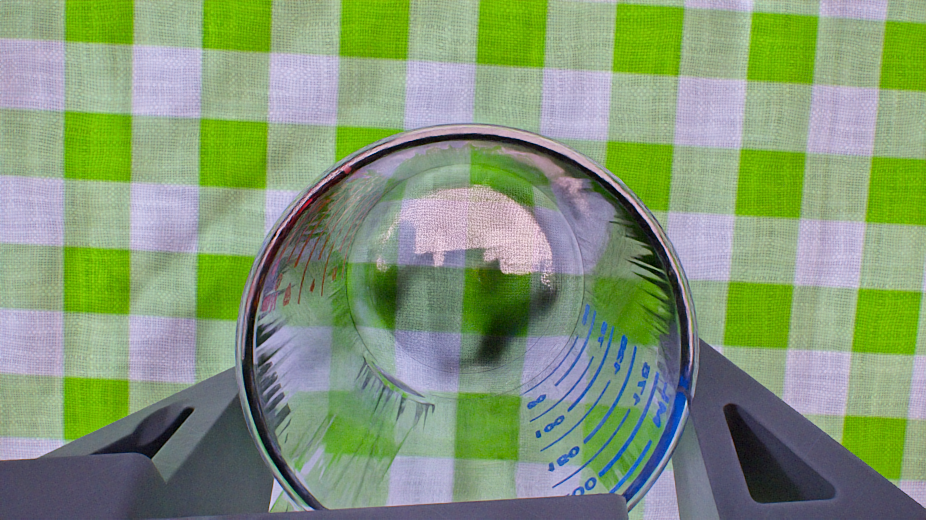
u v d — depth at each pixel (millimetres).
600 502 85
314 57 200
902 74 202
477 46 200
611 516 84
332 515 87
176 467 104
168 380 207
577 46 200
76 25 198
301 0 198
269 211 203
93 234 203
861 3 200
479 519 85
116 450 114
